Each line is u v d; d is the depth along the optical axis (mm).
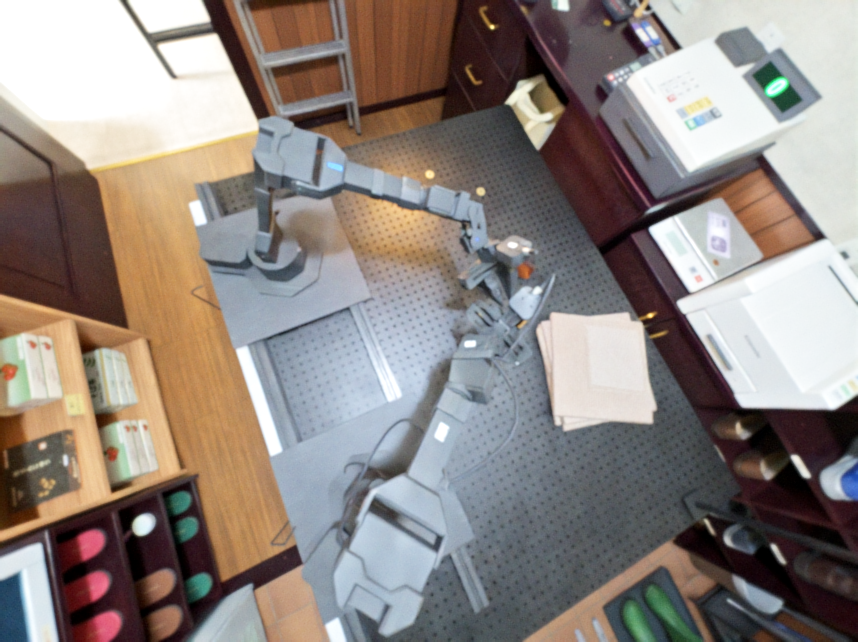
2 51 1758
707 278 967
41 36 1812
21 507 902
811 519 914
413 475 369
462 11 1294
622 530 810
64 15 1866
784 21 826
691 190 897
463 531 725
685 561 1492
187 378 1443
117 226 1583
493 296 628
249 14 1251
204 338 1496
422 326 887
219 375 1462
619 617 1397
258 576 1286
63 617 711
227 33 1298
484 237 573
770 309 806
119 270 1530
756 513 1066
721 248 984
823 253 828
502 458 821
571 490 821
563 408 823
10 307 927
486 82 1320
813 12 780
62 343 1060
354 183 491
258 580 1282
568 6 1039
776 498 1032
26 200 1185
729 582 1310
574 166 1066
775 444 1087
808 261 816
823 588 1029
